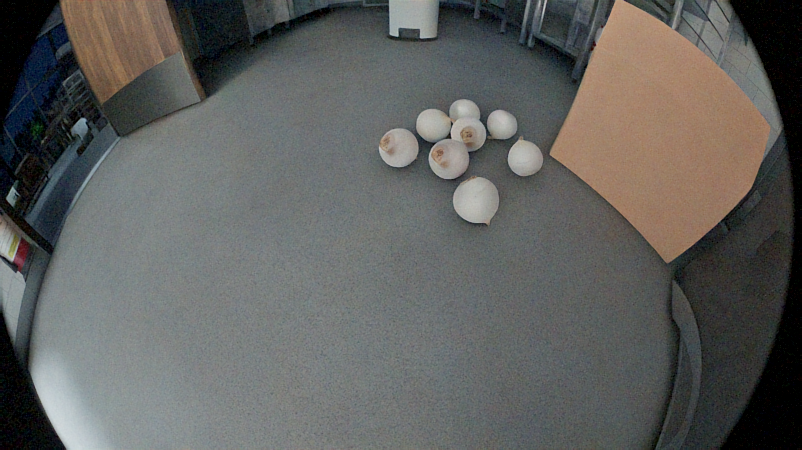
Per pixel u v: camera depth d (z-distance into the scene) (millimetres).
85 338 197
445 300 333
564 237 388
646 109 256
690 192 228
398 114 616
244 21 1251
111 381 171
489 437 210
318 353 287
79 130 875
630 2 527
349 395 254
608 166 400
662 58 175
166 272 341
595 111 362
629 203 387
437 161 425
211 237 393
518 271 354
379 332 307
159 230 401
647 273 324
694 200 223
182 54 581
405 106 643
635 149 320
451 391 256
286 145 548
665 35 146
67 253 325
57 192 621
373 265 366
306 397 248
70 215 445
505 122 497
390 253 378
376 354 289
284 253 377
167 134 683
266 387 250
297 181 473
